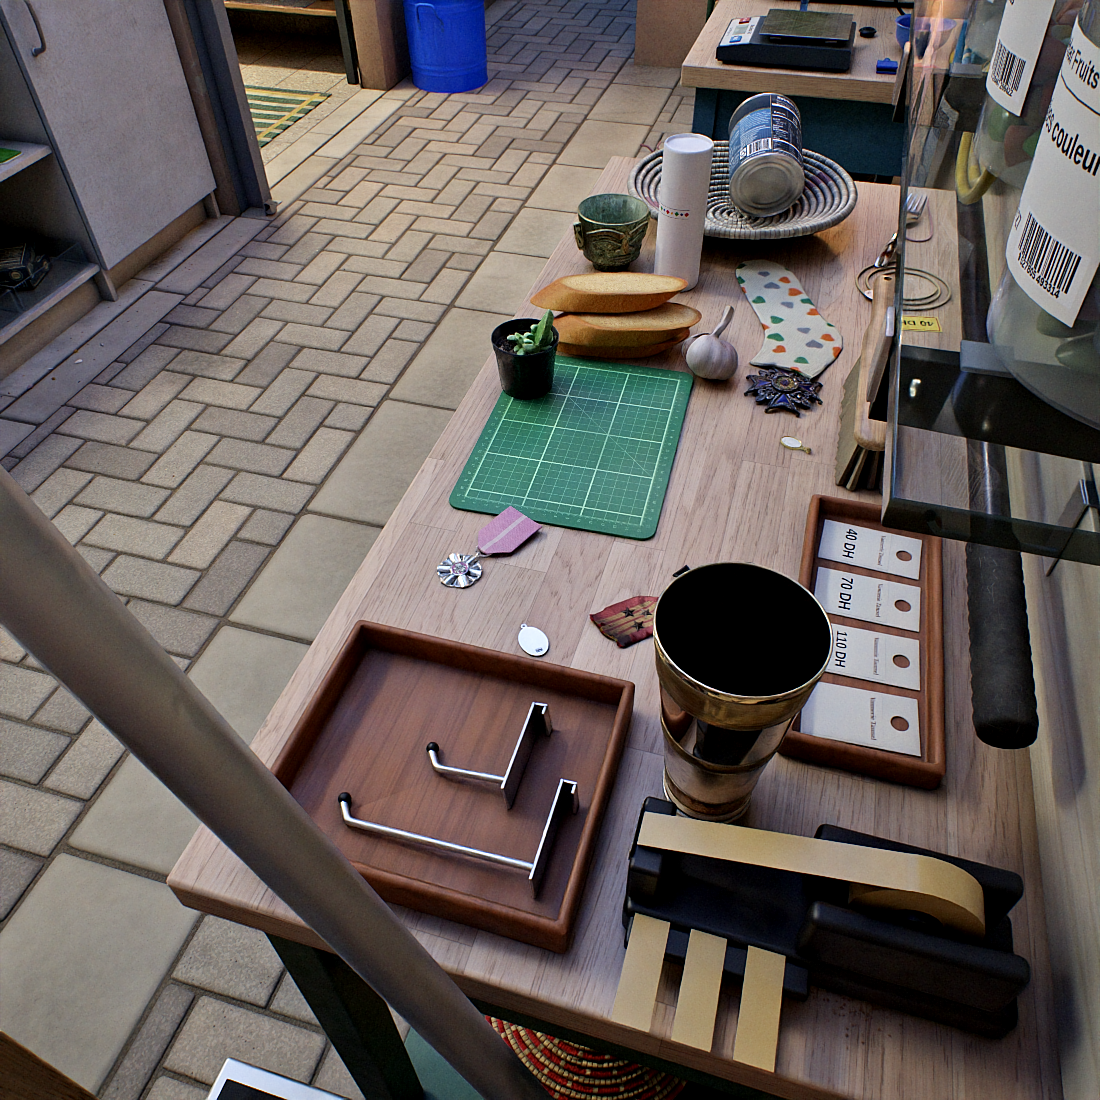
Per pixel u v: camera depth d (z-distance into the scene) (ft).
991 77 1.127
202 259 9.256
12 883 4.584
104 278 8.489
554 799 1.701
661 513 2.408
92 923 4.441
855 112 4.989
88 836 4.759
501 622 2.143
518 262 9.170
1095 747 1.507
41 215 8.173
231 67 8.899
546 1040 2.931
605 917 1.643
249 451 7.036
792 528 2.362
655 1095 2.938
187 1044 4.047
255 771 0.940
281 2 12.794
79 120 7.766
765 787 1.827
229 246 9.453
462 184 10.509
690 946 1.507
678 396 2.768
